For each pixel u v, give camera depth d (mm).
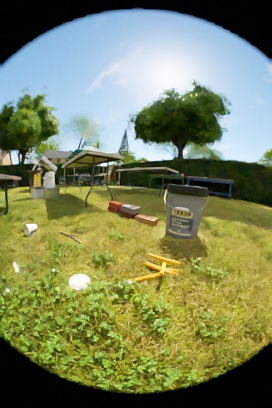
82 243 551
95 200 1717
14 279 162
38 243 449
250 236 600
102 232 749
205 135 3988
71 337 83
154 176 5333
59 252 409
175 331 146
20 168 4551
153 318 193
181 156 5629
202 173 4447
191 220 683
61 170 7057
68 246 501
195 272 378
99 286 299
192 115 3873
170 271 396
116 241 641
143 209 1428
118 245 620
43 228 627
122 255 528
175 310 223
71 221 803
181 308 227
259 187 2715
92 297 242
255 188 2831
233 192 3584
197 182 4601
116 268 418
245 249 475
